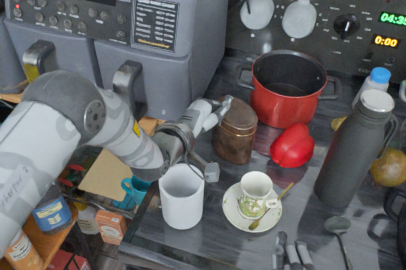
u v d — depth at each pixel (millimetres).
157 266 655
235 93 937
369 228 703
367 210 728
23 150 298
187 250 667
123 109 407
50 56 784
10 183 284
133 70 698
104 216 1359
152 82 745
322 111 902
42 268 1060
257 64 868
